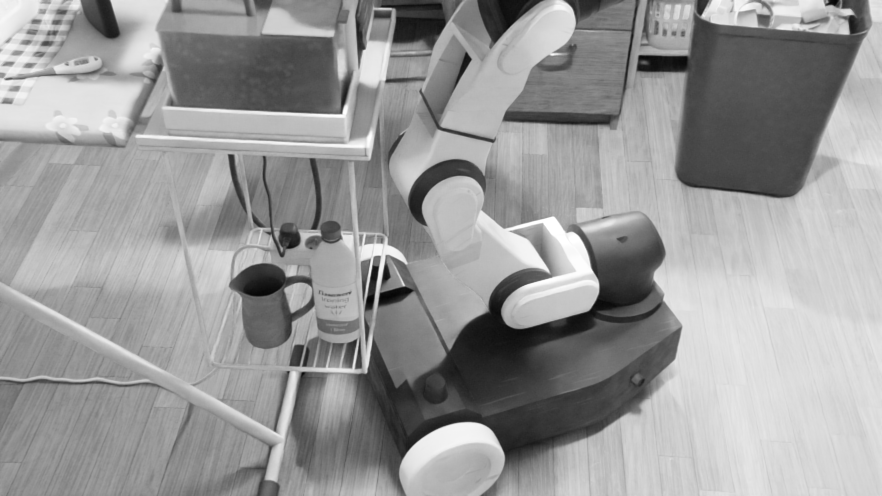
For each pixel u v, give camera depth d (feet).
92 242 8.651
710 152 8.914
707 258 8.563
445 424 6.534
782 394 7.526
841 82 8.306
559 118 9.930
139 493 6.882
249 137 4.841
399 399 6.646
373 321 6.183
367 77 5.324
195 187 9.186
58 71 5.109
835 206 9.056
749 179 9.030
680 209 9.016
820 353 7.818
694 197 9.136
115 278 8.342
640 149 9.642
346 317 5.910
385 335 7.040
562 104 9.636
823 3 8.172
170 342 7.843
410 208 6.030
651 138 9.768
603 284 7.020
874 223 8.897
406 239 8.705
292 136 4.827
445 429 6.433
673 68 10.639
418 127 6.009
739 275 8.419
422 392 6.591
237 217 8.895
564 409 6.895
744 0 8.496
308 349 7.675
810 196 9.154
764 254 8.604
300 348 7.629
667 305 7.374
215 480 6.950
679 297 8.229
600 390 6.921
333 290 5.758
